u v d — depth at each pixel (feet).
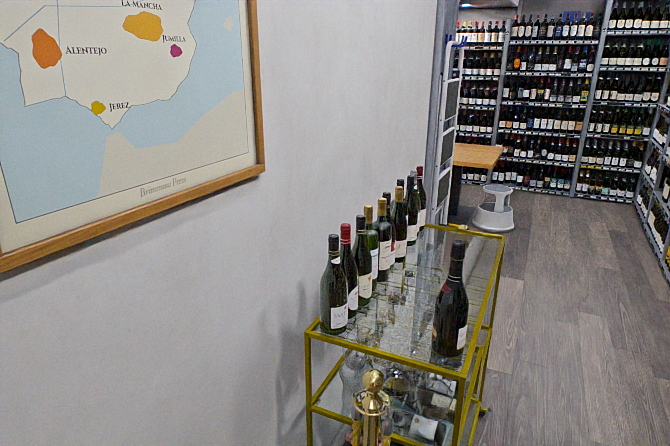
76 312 2.513
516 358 9.063
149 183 2.798
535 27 18.294
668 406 7.849
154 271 2.988
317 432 6.097
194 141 3.092
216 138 3.290
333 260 4.000
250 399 4.367
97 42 2.343
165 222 3.007
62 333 2.456
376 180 6.629
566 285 11.947
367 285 4.613
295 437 5.469
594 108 18.038
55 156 2.239
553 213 17.365
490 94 19.874
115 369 2.824
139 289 2.896
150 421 3.177
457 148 16.690
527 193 19.846
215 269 3.564
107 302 2.690
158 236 2.971
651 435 7.248
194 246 3.301
